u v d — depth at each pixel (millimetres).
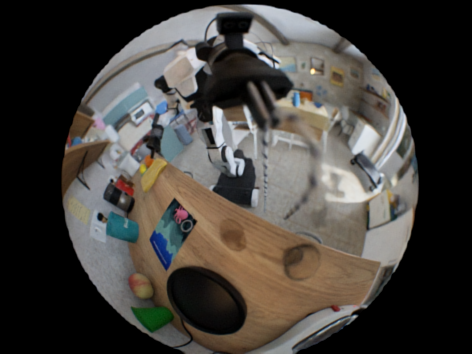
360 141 800
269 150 1545
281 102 1006
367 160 701
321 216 815
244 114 918
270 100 76
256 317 56
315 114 715
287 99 1084
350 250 444
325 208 843
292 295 73
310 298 56
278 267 114
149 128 1632
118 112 560
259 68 61
